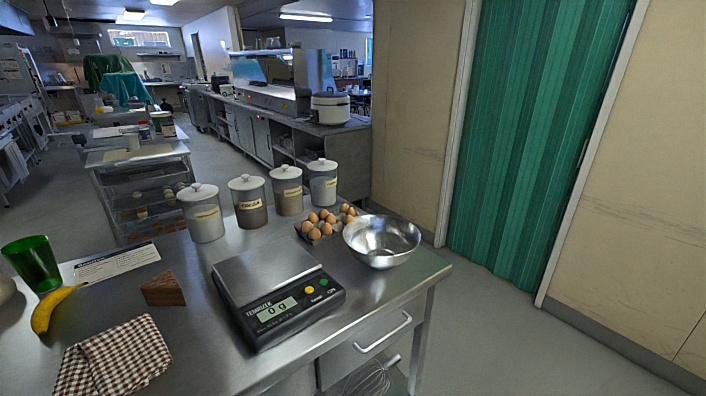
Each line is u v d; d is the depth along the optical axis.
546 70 1.627
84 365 0.620
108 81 3.980
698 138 1.218
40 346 0.672
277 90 3.870
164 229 2.347
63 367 0.623
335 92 2.697
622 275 1.547
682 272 1.360
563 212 1.761
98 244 2.634
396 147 2.661
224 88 5.009
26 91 5.533
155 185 2.793
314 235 1.016
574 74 1.542
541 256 1.932
